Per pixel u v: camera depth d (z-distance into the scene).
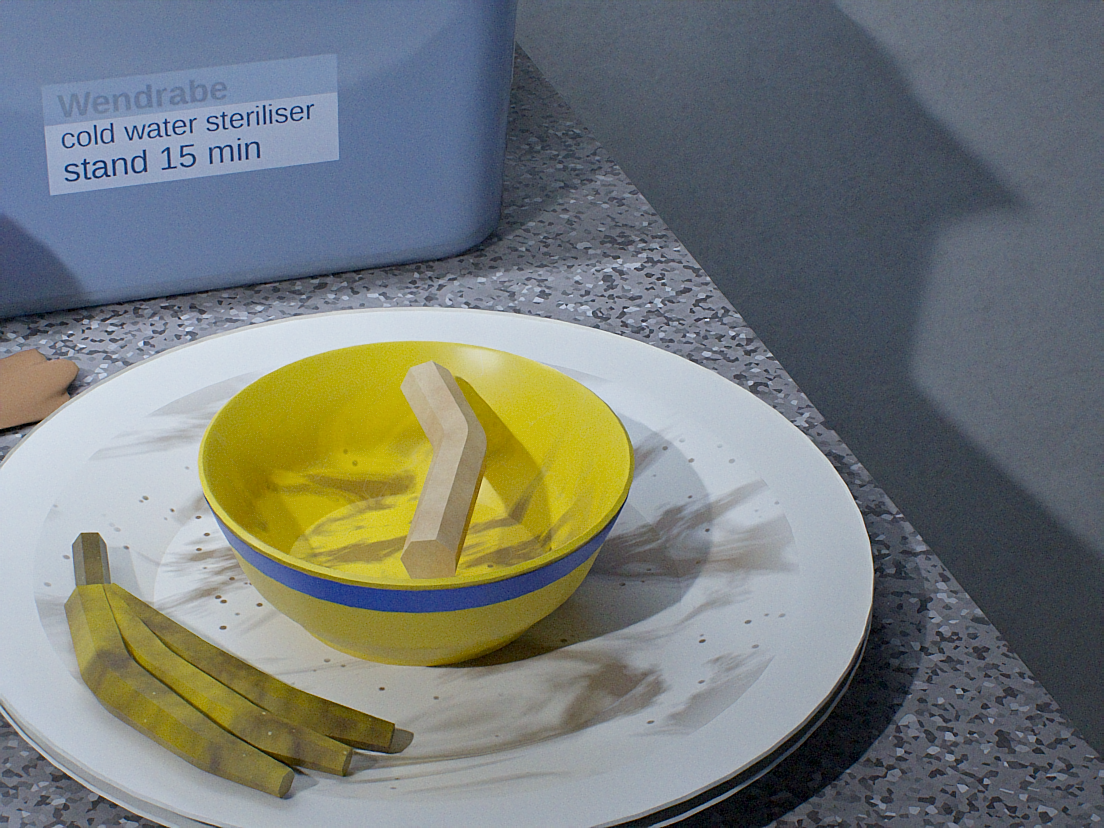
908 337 1.390
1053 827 0.726
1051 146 1.356
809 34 1.269
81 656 0.722
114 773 0.691
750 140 1.290
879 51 1.289
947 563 1.487
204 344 0.867
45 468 0.808
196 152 0.912
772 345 1.361
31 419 0.874
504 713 0.739
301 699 0.720
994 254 1.381
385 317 0.885
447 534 0.728
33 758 0.737
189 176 0.916
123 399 0.841
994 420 1.442
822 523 0.795
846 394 1.396
